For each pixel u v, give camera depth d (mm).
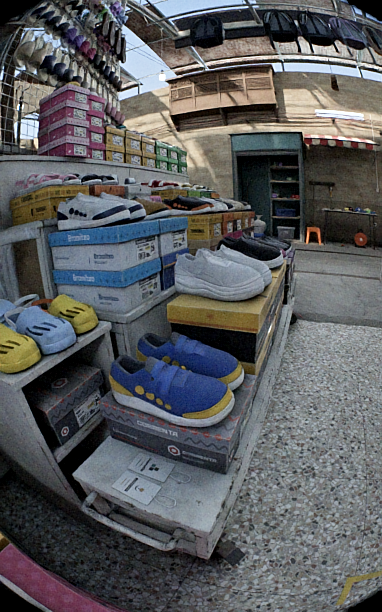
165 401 414
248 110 5323
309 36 1152
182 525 326
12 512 494
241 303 571
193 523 327
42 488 522
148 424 437
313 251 4355
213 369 481
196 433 401
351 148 4786
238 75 4736
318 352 1324
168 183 1216
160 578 385
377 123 4139
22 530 444
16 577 126
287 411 943
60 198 629
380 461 630
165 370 432
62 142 790
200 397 402
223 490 387
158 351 521
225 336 562
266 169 5729
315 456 721
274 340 887
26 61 570
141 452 475
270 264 833
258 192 5995
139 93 6098
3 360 349
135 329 610
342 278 2676
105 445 489
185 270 625
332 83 1557
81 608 116
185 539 426
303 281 2596
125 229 541
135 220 630
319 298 2105
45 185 595
